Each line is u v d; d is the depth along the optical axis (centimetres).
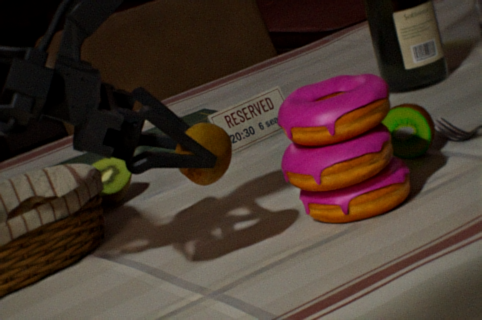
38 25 511.4
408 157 125.1
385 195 110.5
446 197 111.3
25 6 456.2
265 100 148.9
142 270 113.9
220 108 169.7
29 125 590.7
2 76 572.5
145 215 130.4
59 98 101.6
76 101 101.9
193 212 127.0
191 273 109.7
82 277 116.5
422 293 94.5
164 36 224.8
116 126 96.7
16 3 454.3
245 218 120.7
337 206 110.5
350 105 107.6
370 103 108.2
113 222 131.0
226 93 177.9
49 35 101.2
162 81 222.9
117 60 220.3
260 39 230.0
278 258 107.6
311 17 393.9
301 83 171.4
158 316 101.9
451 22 184.5
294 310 95.4
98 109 96.6
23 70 99.3
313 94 113.0
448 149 124.9
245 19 229.8
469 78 150.0
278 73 181.7
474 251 97.4
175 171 144.2
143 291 108.5
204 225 121.9
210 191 132.7
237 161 141.4
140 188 141.1
